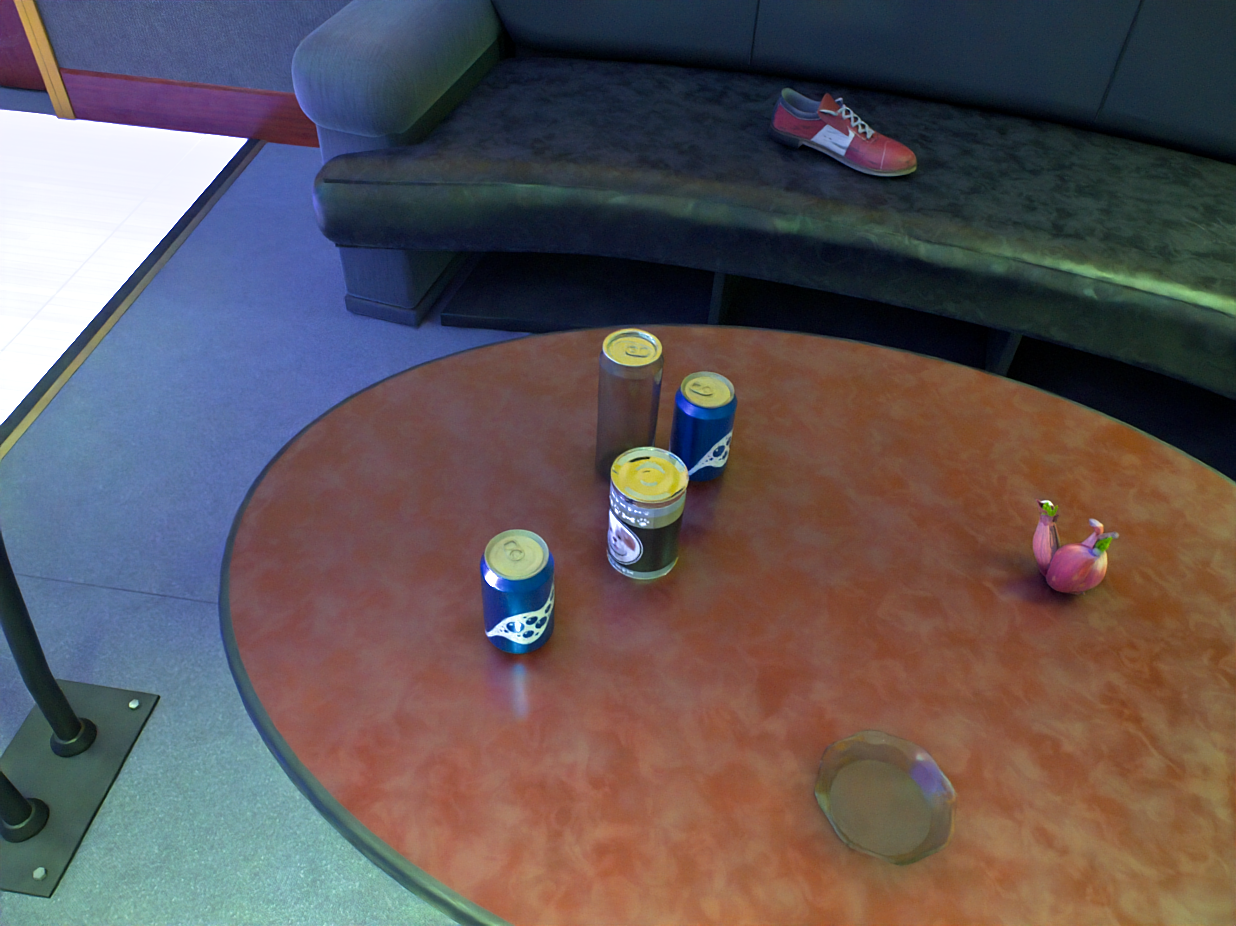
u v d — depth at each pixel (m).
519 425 1.166
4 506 1.742
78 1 2.505
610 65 2.082
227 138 2.691
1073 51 1.865
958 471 1.140
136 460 1.833
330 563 1.010
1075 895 0.800
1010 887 0.803
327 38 1.771
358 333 2.124
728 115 1.944
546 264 2.265
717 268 1.821
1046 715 0.917
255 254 2.317
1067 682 0.943
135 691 1.486
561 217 1.786
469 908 0.775
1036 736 0.901
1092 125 1.948
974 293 1.694
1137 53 1.828
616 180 1.766
